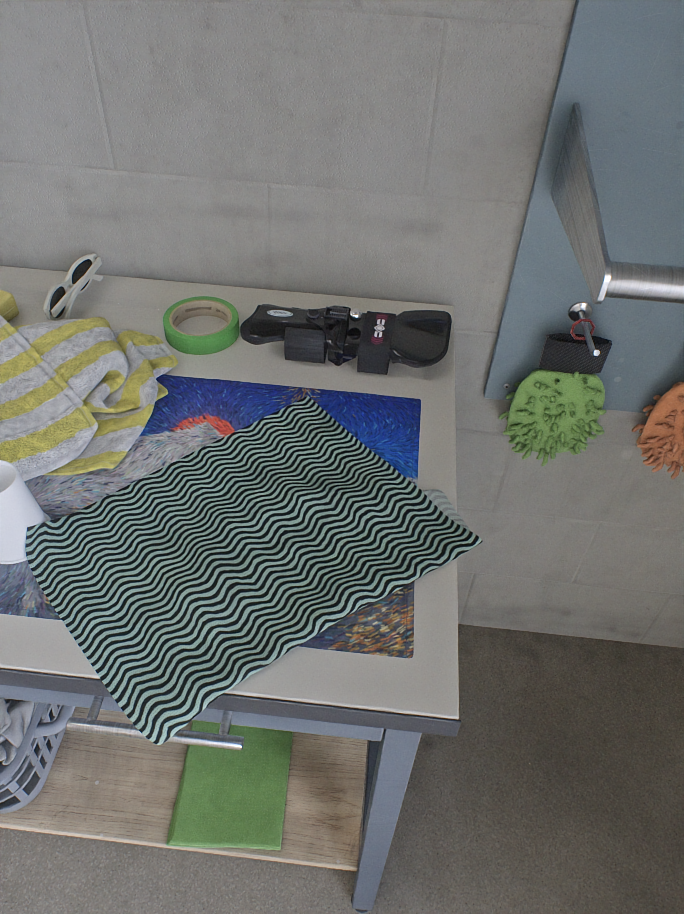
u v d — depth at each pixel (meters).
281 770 1.235
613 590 1.508
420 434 0.855
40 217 1.014
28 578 0.696
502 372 1.105
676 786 1.428
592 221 0.694
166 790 1.214
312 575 0.707
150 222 1.003
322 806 1.205
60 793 1.204
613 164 0.865
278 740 1.269
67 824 1.172
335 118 0.877
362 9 0.791
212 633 0.655
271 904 1.264
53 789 1.208
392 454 0.829
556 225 0.927
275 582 0.699
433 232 0.971
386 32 0.805
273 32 0.816
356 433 0.850
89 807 1.191
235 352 0.949
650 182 0.875
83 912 1.245
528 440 1.127
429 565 0.713
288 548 0.729
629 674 1.591
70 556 0.714
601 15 0.756
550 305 1.012
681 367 1.065
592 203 0.700
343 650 0.656
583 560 1.448
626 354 1.058
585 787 1.420
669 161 0.856
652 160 0.857
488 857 1.328
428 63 0.823
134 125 0.908
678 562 1.420
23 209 1.008
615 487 1.287
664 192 0.882
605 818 1.382
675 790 1.422
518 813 1.382
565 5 0.769
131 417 0.822
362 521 0.750
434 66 0.825
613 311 1.009
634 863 1.329
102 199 0.985
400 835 1.348
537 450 1.156
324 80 0.847
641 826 1.374
